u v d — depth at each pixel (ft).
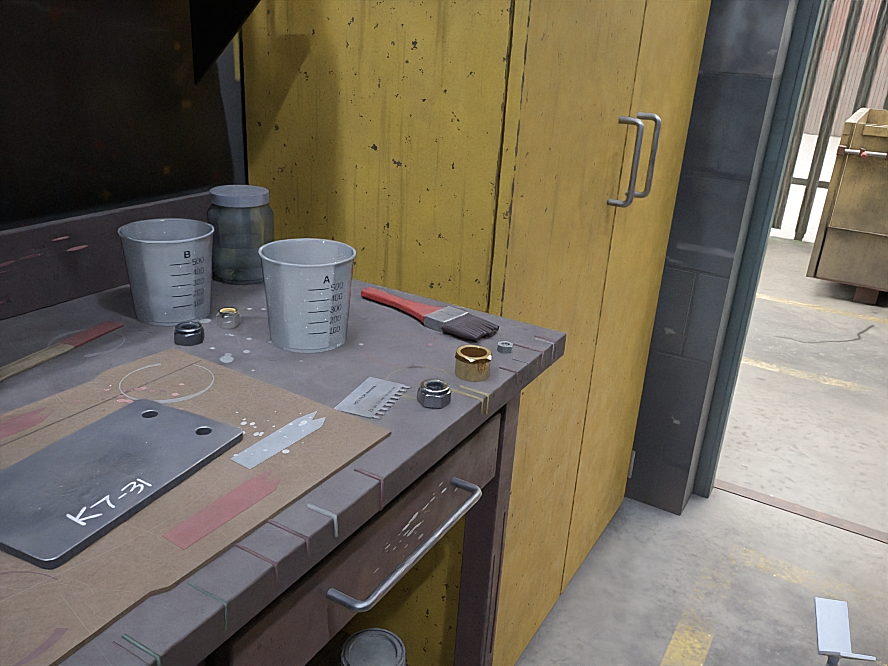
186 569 1.672
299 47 3.588
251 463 2.073
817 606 2.538
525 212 3.421
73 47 3.059
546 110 3.352
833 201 12.346
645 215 5.193
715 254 5.949
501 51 3.088
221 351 2.771
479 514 3.342
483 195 3.324
